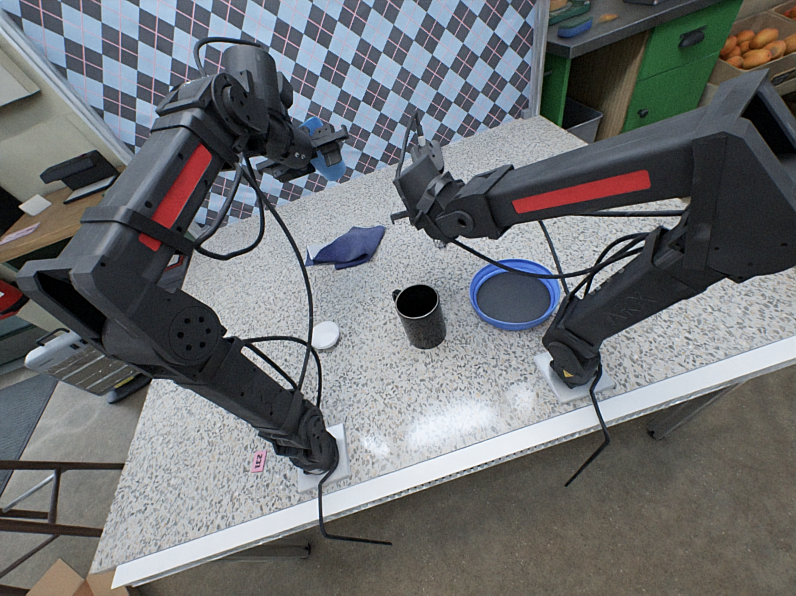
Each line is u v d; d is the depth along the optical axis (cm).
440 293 73.6
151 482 61.5
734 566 84.8
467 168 104.1
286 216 113.3
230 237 113.6
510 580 93.6
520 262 70.6
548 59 118.0
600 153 26.8
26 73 117.3
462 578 96.4
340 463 53.8
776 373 109.7
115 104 87.1
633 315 34.6
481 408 55.1
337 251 90.4
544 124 109.7
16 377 212.7
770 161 19.4
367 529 110.2
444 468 51.0
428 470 51.3
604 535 94.7
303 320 78.9
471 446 52.0
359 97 99.8
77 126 131.7
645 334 56.2
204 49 83.4
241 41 44.7
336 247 91.6
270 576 108.5
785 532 86.4
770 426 101.2
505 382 56.9
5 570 109.0
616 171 25.5
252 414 37.8
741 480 95.0
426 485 52.6
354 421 59.2
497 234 38.2
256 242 41.7
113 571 101.0
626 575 88.5
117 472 148.5
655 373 51.9
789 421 100.8
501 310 66.1
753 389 108.4
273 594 105.2
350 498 51.5
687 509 93.9
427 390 59.6
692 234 23.8
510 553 97.3
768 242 21.3
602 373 52.6
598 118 137.7
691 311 56.8
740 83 21.5
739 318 54.1
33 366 147.1
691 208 22.7
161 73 84.8
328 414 61.4
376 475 52.5
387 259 85.5
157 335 24.8
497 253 77.1
